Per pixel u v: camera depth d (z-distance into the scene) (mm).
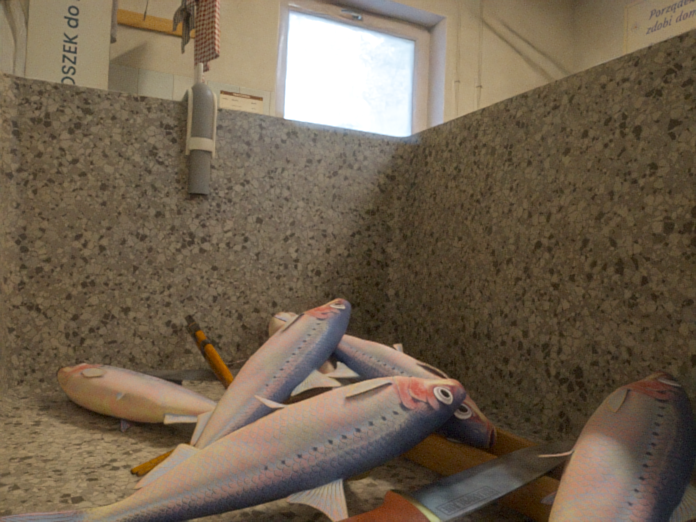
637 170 375
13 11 1189
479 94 3159
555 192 443
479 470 285
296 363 363
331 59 2972
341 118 3004
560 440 405
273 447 257
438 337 569
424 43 3165
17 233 492
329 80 2933
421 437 290
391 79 3098
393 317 654
